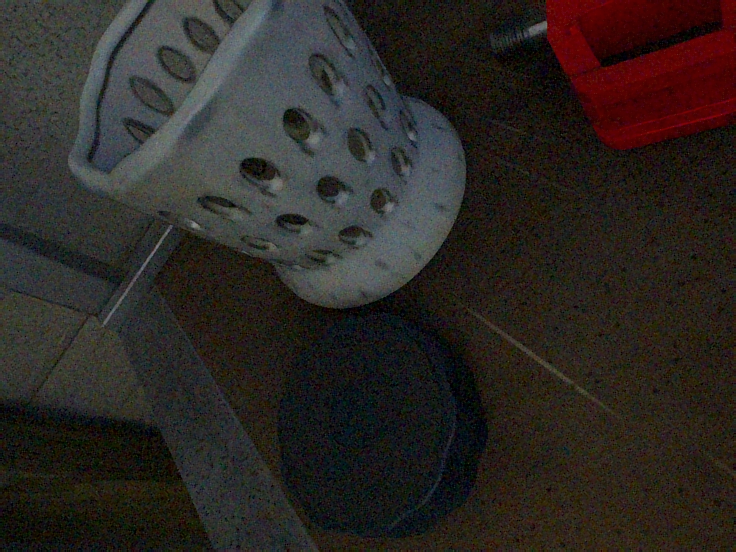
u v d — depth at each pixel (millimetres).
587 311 157
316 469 166
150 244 316
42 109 335
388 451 153
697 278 143
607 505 136
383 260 191
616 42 175
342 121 150
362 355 172
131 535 448
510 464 155
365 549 173
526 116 196
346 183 162
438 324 187
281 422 184
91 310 324
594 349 152
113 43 186
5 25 304
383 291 200
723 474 125
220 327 262
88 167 152
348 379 172
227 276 274
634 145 163
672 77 142
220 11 196
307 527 189
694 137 157
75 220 379
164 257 317
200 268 292
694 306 141
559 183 178
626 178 165
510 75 208
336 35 153
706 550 122
